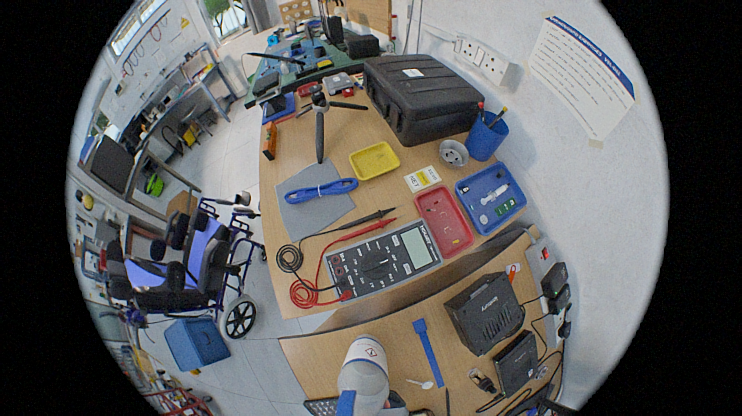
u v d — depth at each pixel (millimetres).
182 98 1005
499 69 225
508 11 123
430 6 289
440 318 236
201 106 1716
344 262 250
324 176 367
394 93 310
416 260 245
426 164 367
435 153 379
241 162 1385
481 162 365
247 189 1248
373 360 146
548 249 226
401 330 233
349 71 607
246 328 714
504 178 338
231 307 604
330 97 495
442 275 478
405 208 328
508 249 274
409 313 246
